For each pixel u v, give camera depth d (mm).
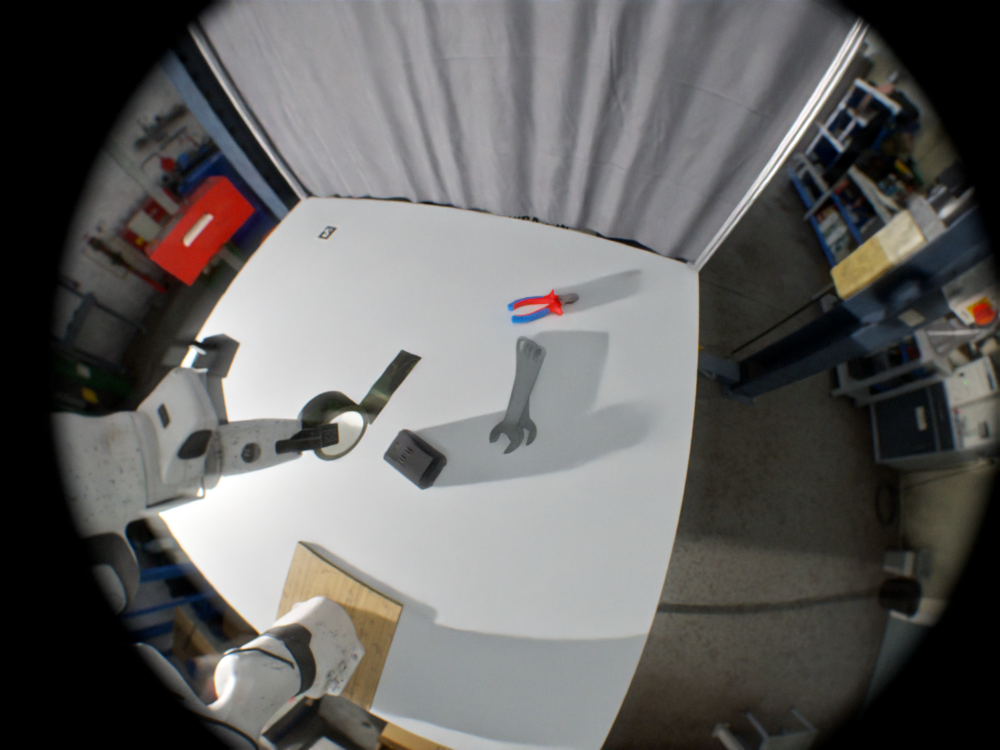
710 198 482
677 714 758
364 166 674
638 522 433
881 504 1065
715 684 807
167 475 102
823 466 1220
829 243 1830
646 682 858
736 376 1340
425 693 309
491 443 491
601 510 443
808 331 941
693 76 298
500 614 376
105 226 1027
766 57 212
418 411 515
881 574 871
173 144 1439
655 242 658
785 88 238
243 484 442
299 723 546
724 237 526
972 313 249
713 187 455
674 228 589
